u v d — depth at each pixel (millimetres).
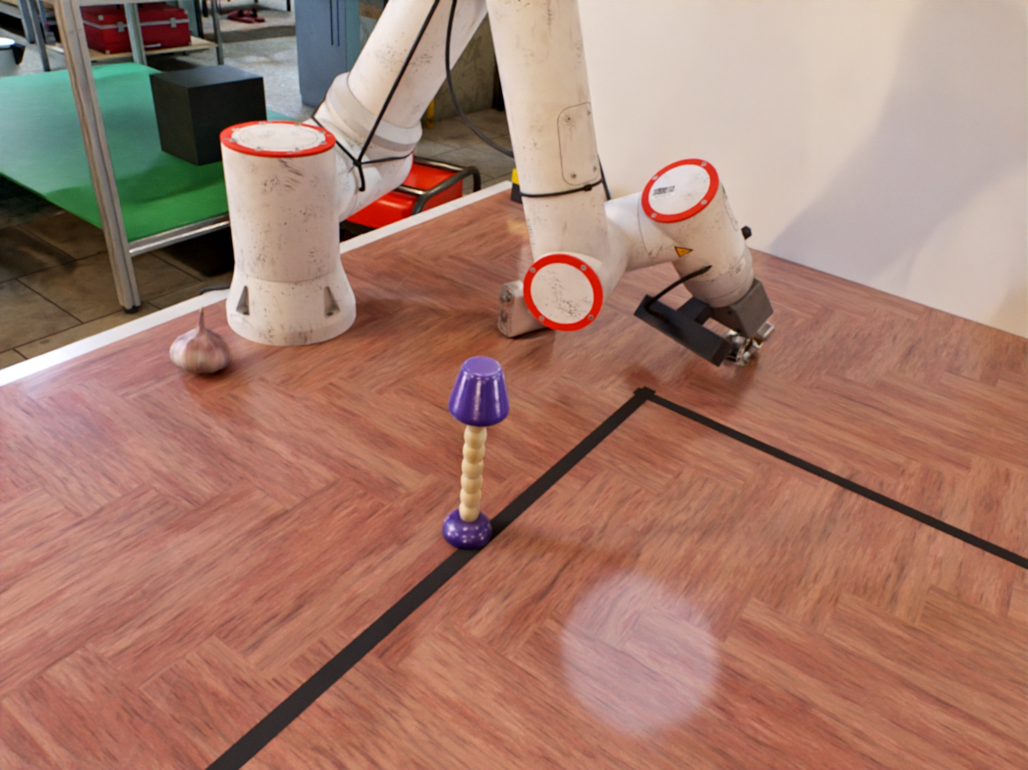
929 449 808
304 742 480
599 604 593
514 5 611
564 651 554
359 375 823
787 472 753
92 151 2013
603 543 648
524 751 488
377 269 1037
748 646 573
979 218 1023
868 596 627
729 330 987
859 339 1000
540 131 656
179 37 4595
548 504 682
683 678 545
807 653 573
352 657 533
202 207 2426
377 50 814
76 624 535
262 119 2860
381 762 474
